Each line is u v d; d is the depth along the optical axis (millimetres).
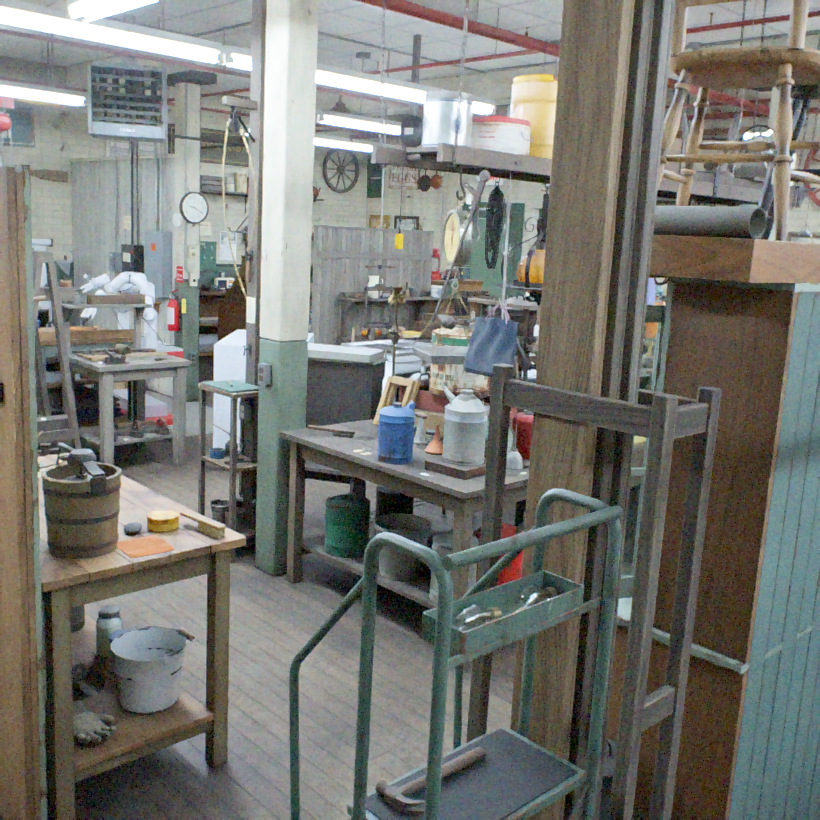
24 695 2445
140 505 3149
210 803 2821
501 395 2053
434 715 1455
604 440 1948
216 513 4941
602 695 1797
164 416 7590
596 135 1835
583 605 1735
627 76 1809
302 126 4298
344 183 13015
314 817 2780
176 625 4042
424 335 8296
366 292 7986
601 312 1888
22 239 2234
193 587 4470
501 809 1693
